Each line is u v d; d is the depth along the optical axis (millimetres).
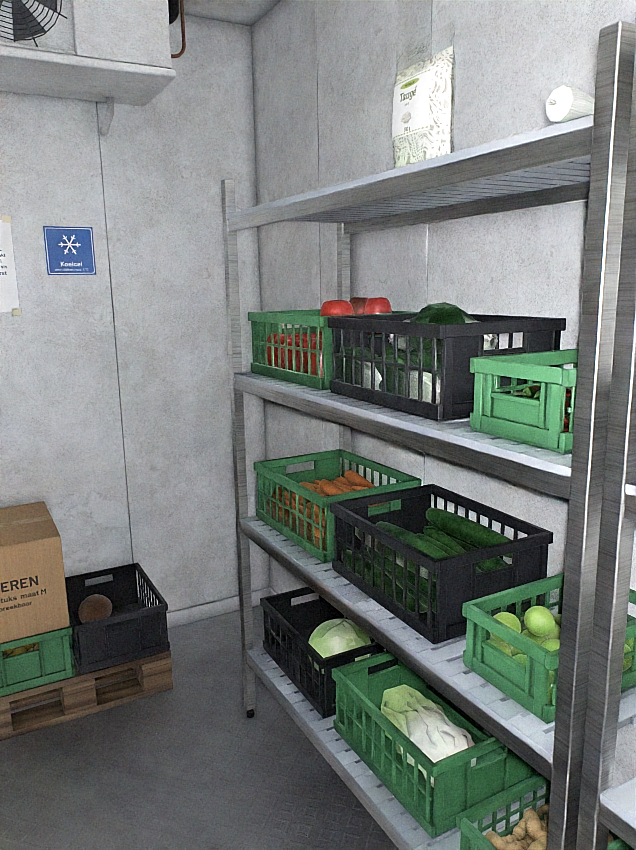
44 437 2335
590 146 793
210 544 2715
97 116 2243
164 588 2651
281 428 2603
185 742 2010
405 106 1122
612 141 764
